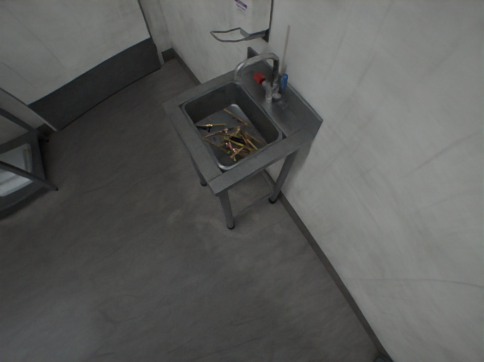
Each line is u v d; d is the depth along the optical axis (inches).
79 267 57.74
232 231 62.71
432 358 29.98
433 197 17.88
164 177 67.39
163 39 72.71
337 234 43.12
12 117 57.23
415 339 31.41
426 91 13.77
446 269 19.54
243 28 25.64
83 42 53.87
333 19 17.44
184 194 65.82
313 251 61.08
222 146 38.50
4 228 60.63
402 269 27.50
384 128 20.31
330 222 43.42
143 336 52.38
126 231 62.03
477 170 13.14
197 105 36.17
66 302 53.91
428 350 29.71
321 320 54.80
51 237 60.21
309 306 56.22
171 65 82.57
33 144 62.66
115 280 57.30
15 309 52.89
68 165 68.58
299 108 31.50
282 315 55.53
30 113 61.99
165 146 70.67
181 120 33.21
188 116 33.47
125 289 56.64
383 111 19.22
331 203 39.32
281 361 50.95
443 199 16.78
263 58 24.96
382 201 26.25
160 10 61.29
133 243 61.00
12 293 54.24
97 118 74.74
